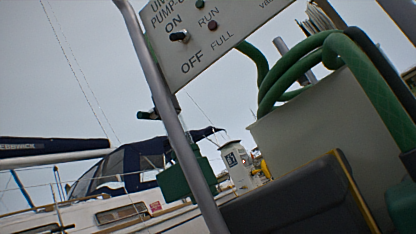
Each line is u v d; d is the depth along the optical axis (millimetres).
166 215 2949
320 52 531
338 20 1725
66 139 4575
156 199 3842
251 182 3673
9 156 3572
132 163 3987
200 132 5797
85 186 5708
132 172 3869
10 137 3721
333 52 438
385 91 291
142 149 4338
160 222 2790
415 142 264
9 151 3572
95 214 2892
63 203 2719
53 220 2498
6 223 2163
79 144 4735
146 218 2698
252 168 3797
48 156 4115
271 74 574
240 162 3786
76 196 5431
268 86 592
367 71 308
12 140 3704
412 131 269
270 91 576
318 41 537
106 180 6326
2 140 3564
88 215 2844
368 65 311
